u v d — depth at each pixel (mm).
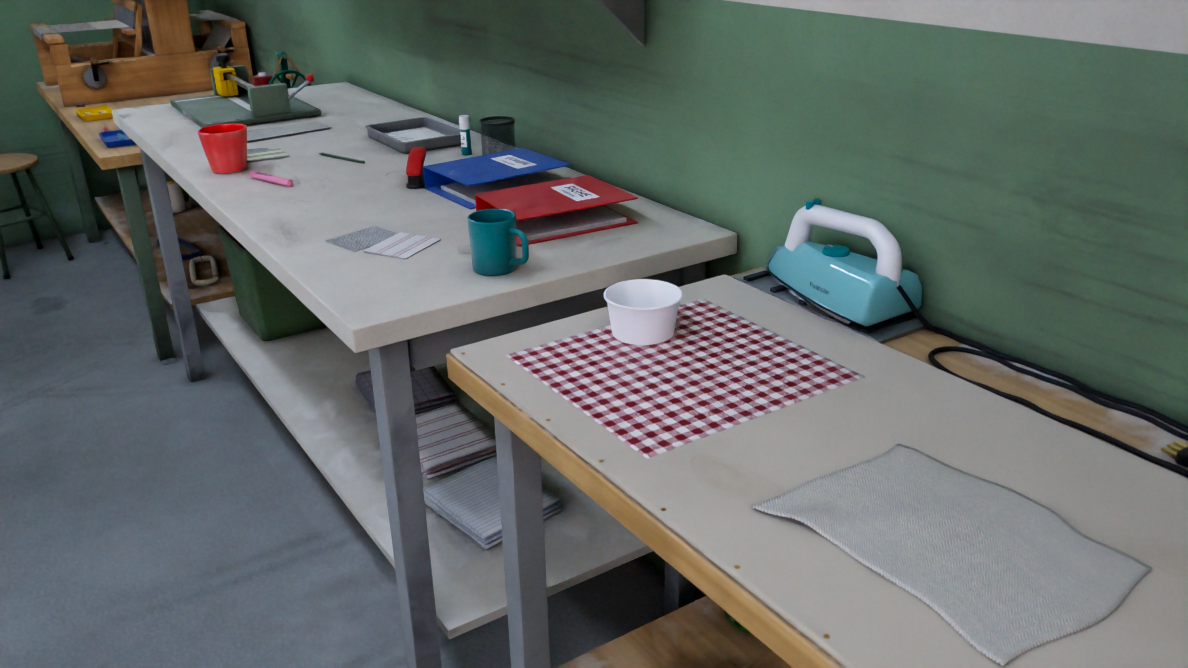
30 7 4375
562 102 2217
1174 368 1190
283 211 1985
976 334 1422
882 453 1138
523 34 2289
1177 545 971
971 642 851
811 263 1531
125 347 3569
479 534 2015
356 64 3234
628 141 2038
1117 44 1154
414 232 1846
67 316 3845
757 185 1738
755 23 1645
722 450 1151
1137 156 1166
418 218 1925
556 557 1994
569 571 1953
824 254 1517
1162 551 963
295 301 2983
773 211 1720
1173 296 1170
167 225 3090
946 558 958
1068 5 1192
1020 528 999
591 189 1905
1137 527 999
